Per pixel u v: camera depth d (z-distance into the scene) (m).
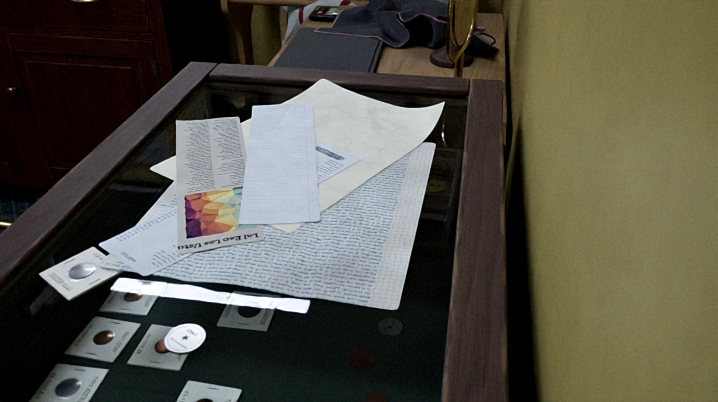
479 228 0.591
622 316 0.280
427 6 1.411
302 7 1.816
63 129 2.036
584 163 0.399
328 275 0.544
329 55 1.216
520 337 0.655
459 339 0.472
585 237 0.375
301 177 0.680
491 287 0.521
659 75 0.258
